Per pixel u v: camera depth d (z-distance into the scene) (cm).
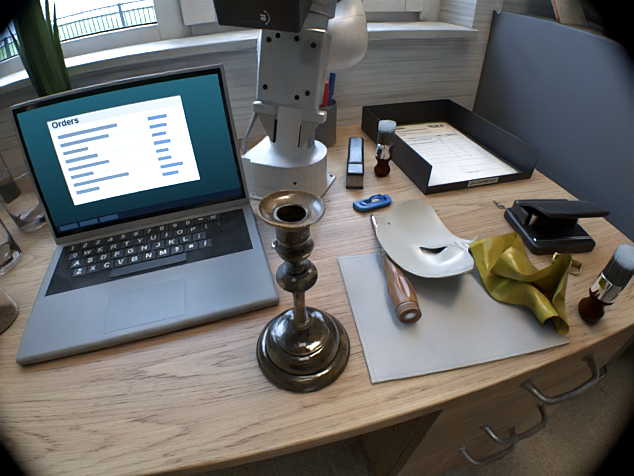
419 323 37.4
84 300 39.9
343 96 81.5
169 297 40.0
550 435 88.2
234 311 38.6
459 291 40.8
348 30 44.6
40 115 41.9
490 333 35.8
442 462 67.5
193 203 52.9
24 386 32.0
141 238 49.1
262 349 34.5
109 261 45.3
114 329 36.4
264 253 45.8
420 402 30.7
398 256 43.0
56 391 31.8
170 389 32.4
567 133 63.3
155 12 72.2
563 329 34.7
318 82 34.6
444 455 61.9
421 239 48.8
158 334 37.1
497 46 76.6
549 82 64.6
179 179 50.9
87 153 45.7
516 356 33.6
